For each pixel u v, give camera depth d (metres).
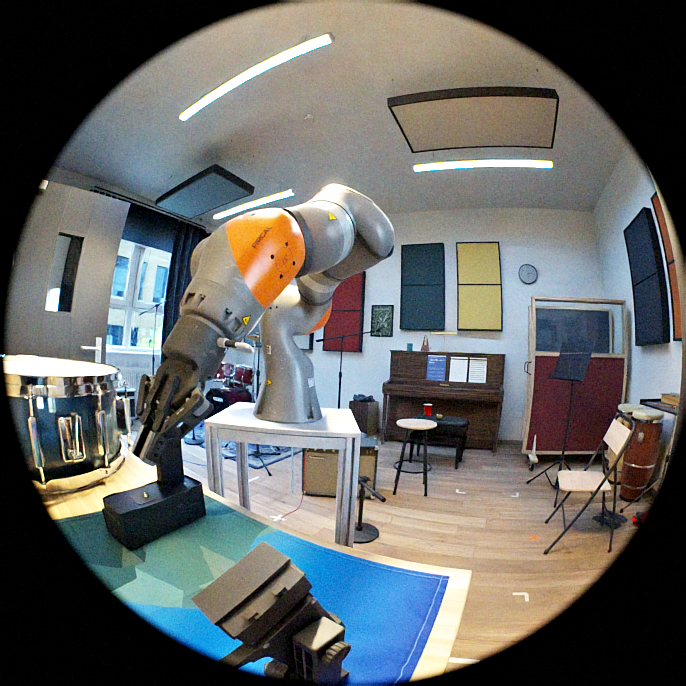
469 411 3.503
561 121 1.712
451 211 4.069
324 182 3.621
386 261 4.476
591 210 3.052
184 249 4.266
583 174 2.362
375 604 0.189
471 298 3.826
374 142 2.711
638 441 1.399
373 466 2.161
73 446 0.251
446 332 3.688
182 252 4.273
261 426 0.844
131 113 1.742
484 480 2.436
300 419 0.929
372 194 3.897
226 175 2.615
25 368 0.297
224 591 0.094
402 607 0.183
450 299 4.039
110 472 0.339
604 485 1.110
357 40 1.354
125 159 2.476
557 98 1.120
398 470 2.277
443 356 3.672
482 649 0.595
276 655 0.084
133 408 3.178
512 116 1.470
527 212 3.563
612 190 2.219
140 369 3.685
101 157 2.259
